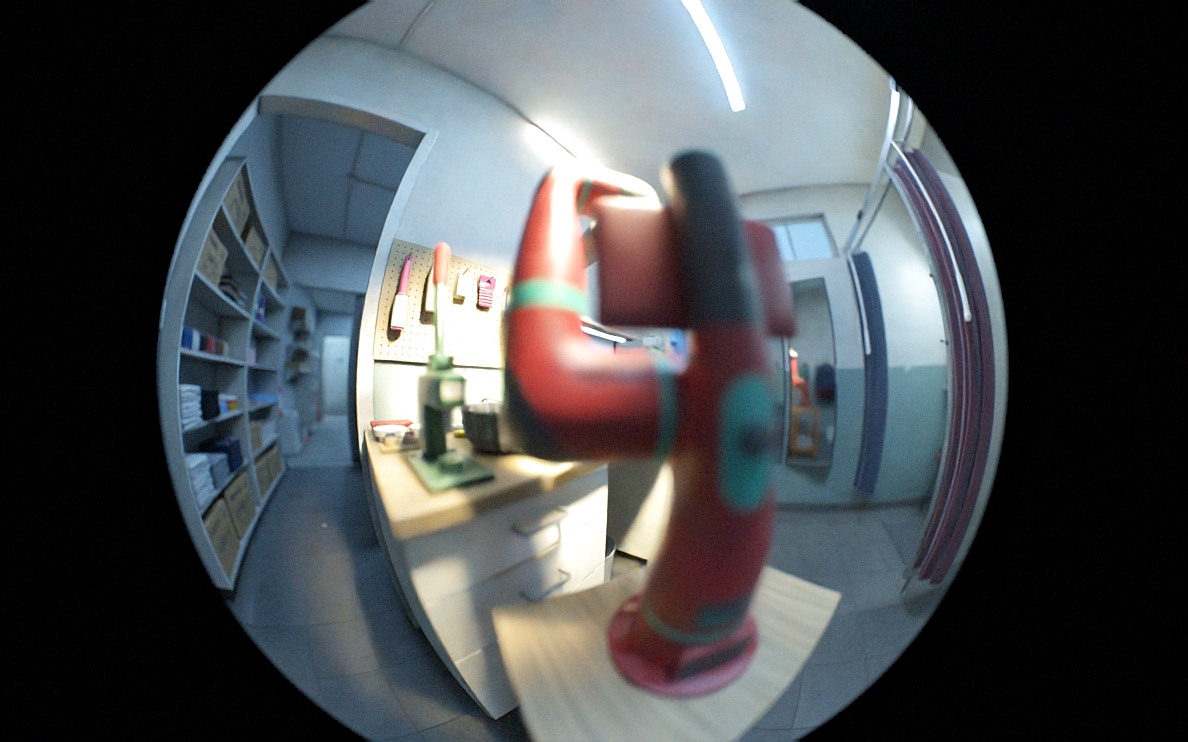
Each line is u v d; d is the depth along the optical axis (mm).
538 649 179
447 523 240
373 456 359
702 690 90
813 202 1181
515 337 260
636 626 193
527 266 276
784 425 1427
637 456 239
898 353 814
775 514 1322
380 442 451
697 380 197
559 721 74
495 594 299
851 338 1106
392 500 224
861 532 691
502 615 233
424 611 211
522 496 338
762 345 171
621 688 119
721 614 129
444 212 759
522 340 255
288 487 1014
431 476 290
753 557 143
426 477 284
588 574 507
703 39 366
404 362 681
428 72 475
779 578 237
